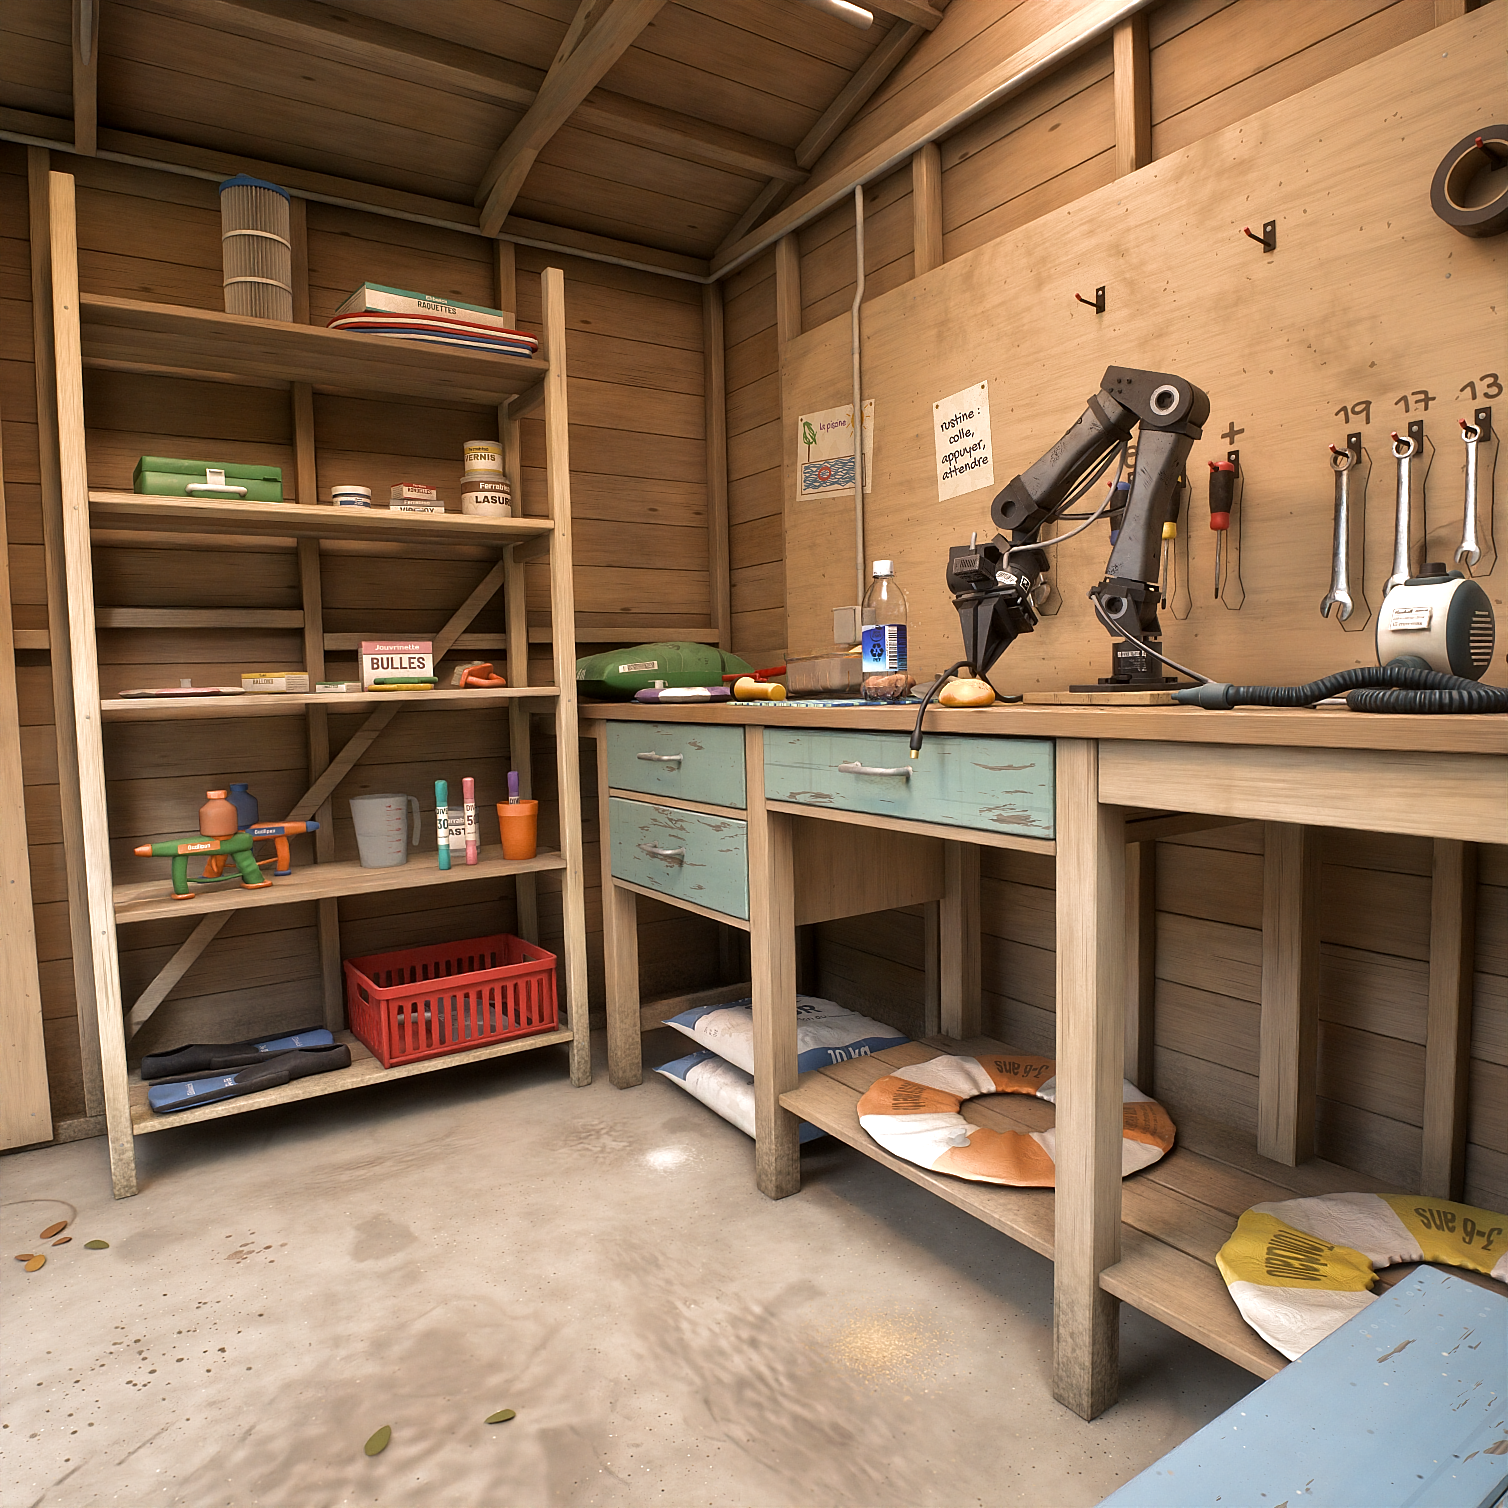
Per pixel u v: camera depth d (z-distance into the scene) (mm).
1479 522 1257
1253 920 1615
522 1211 1747
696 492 2824
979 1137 1530
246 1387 1298
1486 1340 587
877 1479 1130
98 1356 1359
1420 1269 663
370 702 2371
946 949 2016
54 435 1967
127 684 2098
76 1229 1694
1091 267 1718
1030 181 1894
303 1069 2023
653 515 2754
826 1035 2014
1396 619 1126
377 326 2026
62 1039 2059
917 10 2016
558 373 2188
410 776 2430
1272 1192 1371
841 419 2300
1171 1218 1315
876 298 2177
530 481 2560
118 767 2096
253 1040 2191
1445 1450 503
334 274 2281
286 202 1991
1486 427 1242
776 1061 1752
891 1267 1553
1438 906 1341
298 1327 1426
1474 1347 582
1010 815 1255
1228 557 1546
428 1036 2253
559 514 2204
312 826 2157
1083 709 1194
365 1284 1533
